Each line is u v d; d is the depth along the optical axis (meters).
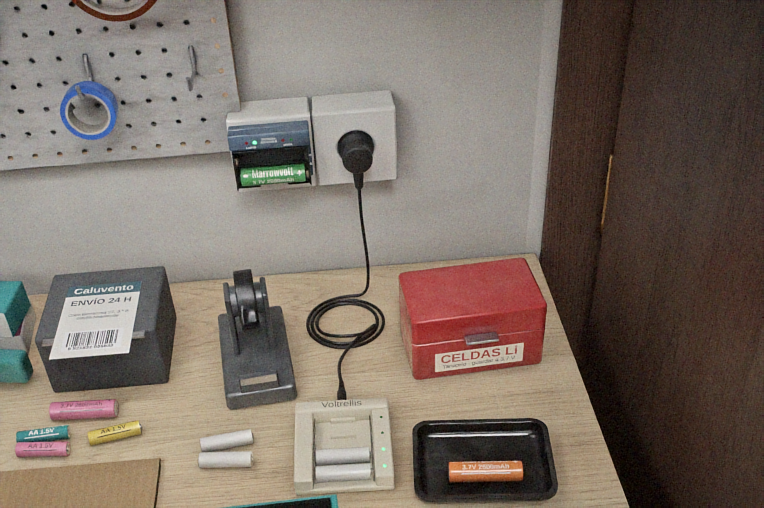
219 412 0.933
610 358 1.050
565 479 0.843
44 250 1.065
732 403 0.727
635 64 0.883
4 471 0.878
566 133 1.003
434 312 0.911
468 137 1.007
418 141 1.006
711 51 0.710
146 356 0.941
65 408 0.925
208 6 0.875
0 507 0.845
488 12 0.919
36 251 1.065
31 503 0.847
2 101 0.922
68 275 0.997
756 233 0.660
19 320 1.005
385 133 0.951
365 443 0.882
